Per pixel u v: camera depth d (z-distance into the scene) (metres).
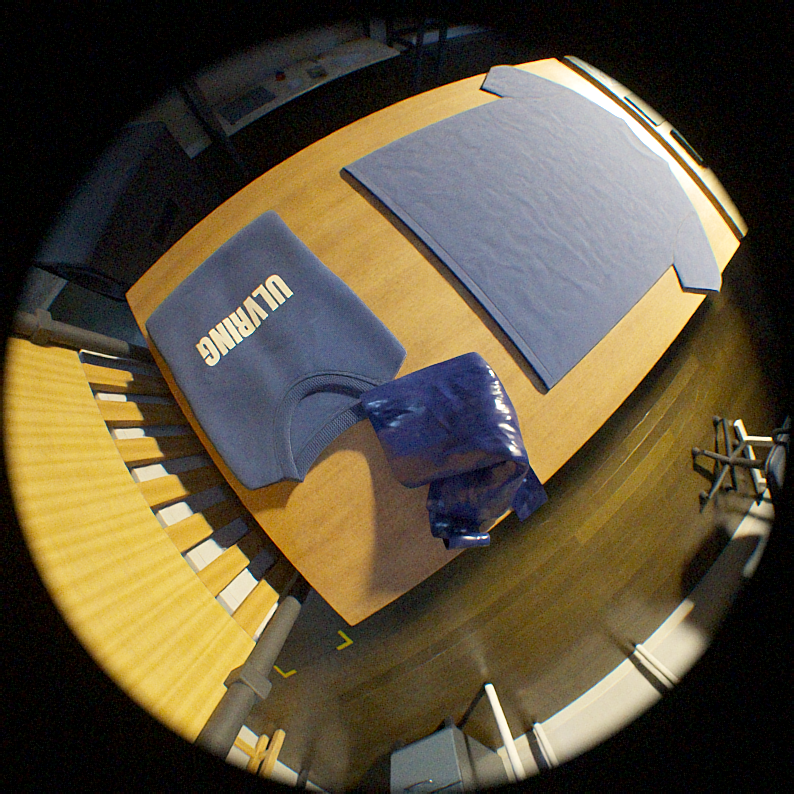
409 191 0.384
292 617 0.343
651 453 1.123
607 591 1.090
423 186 0.384
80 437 0.250
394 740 1.047
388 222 0.385
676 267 0.382
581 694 1.056
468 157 0.388
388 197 0.382
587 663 1.069
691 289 0.383
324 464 0.369
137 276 0.838
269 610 0.351
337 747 1.042
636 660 1.017
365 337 0.341
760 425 1.129
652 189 0.389
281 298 0.344
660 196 0.389
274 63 0.980
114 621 0.166
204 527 0.362
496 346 0.376
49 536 0.157
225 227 0.386
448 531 0.325
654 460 1.121
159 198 0.791
